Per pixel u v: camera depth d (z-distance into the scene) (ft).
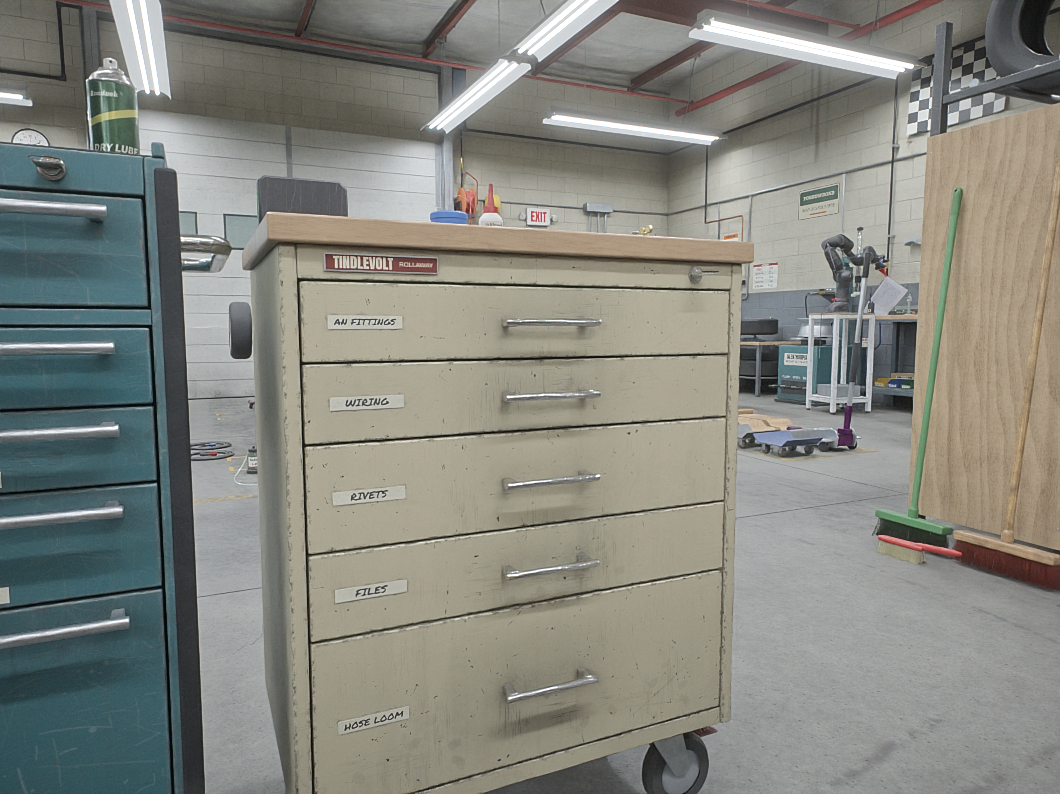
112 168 2.400
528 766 3.331
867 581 7.393
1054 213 7.373
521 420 3.157
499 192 30.890
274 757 4.392
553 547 3.281
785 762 4.335
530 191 31.500
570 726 3.404
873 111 24.083
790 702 5.021
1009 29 8.780
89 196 2.380
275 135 26.714
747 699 5.060
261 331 3.486
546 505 3.246
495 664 3.205
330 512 2.836
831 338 23.474
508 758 3.275
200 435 17.357
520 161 31.180
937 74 8.627
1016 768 4.292
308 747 2.873
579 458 3.299
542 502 3.236
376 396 2.871
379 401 2.877
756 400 25.335
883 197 23.860
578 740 3.430
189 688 2.622
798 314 27.394
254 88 26.483
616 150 33.151
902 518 8.545
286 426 2.732
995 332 8.081
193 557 2.593
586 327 3.256
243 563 7.973
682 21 23.542
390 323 2.868
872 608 6.689
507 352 3.100
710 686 3.753
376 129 28.467
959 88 21.300
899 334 23.280
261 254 3.121
